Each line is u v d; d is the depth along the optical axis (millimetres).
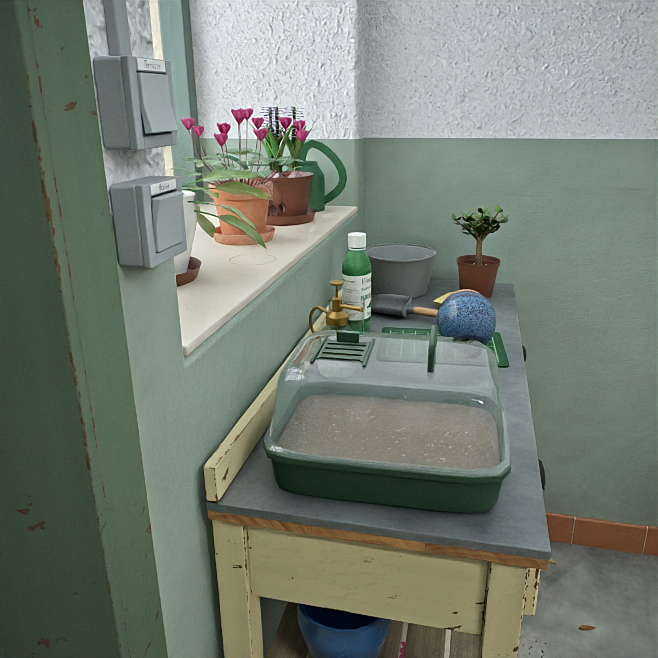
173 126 546
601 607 1641
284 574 774
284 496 749
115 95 495
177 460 690
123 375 547
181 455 699
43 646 602
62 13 436
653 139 1474
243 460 812
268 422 905
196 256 1101
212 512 744
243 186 1023
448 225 1652
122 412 550
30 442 516
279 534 754
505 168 1572
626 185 1521
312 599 777
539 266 1633
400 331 1272
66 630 586
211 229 1037
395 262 1438
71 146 456
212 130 1631
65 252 459
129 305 571
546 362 1716
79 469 514
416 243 1688
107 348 520
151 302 609
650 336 1628
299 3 1479
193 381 716
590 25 1426
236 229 1183
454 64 1519
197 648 783
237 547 766
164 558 676
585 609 1634
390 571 734
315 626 890
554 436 1783
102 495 530
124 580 574
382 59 1552
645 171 1501
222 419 810
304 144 1504
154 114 518
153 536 648
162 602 679
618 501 1805
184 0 1510
